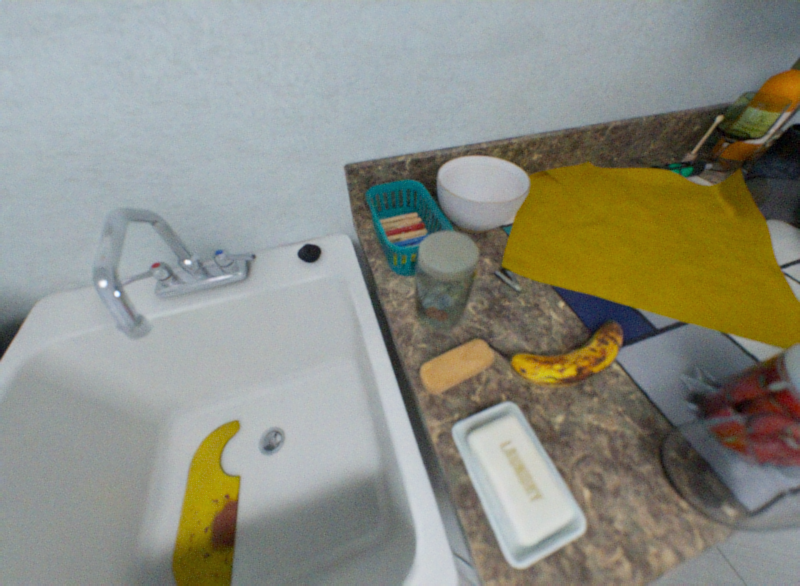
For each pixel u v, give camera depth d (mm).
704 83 653
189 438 668
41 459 432
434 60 449
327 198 566
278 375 737
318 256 566
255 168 483
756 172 610
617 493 290
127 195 453
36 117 358
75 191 427
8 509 382
